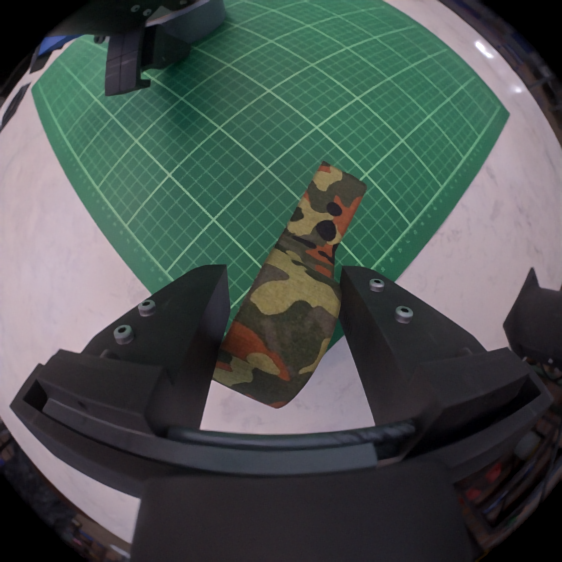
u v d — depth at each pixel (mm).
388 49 148
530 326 152
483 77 154
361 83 152
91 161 148
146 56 86
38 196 148
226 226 159
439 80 152
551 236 178
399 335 64
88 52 125
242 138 154
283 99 152
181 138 151
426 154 160
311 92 152
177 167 154
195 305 78
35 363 163
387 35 145
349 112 155
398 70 151
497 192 169
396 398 53
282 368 92
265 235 161
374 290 89
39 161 143
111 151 148
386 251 166
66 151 144
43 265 156
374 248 165
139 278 160
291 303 96
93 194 151
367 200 162
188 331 65
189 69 144
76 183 149
